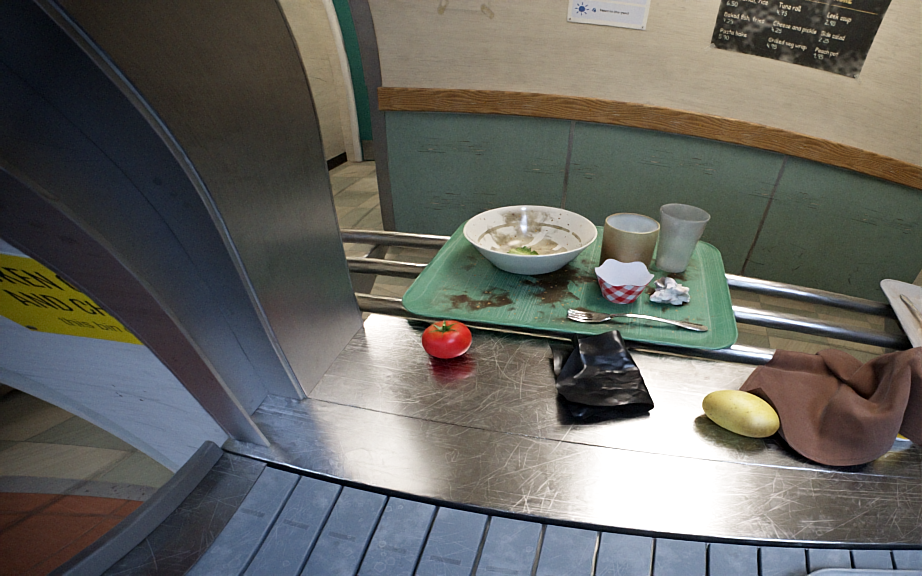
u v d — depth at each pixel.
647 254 0.723
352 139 3.290
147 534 0.334
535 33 1.538
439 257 0.721
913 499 0.494
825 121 1.734
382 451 0.453
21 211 0.222
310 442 0.443
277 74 0.317
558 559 0.401
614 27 1.509
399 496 0.431
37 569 0.974
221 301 0.370
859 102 1.644
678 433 0.531
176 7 0.252
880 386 0.572
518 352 0.597
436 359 0.567
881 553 0.440
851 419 0.518
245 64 0.291
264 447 0.426
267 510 0.378
